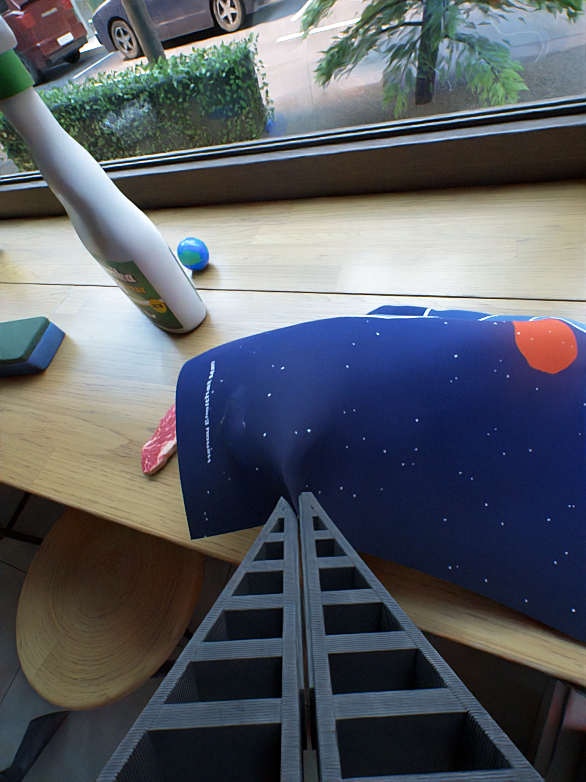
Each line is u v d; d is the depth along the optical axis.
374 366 0.155
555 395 0.169
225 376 0.177
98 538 0.515
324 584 0.089
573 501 0.175
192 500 0.179
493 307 0.286
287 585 0.082
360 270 0.350
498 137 0.342
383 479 0.156
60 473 0.292
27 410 0.346
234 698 0.070
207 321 0.360
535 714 0.692
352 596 0.078
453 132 0.360
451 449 0.164
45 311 0.445
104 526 0.524
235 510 0.146
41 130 0.220
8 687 0.937
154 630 0.428
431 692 0.059
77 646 0.438
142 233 0.268
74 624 0.454
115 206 0.254
